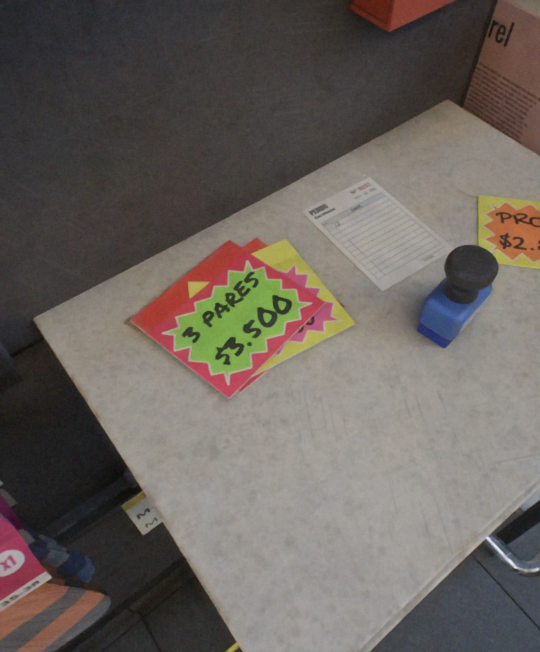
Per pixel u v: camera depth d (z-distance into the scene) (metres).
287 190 0.485
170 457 0.346
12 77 0.289
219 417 0.362
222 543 0.317
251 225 0.461
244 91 0.388
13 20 0.273
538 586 1.135
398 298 0.417
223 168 0.425
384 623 0.296
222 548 0.316
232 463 0.344
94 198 0.369
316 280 0.423
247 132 0.416
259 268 0.428
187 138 0.384
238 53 0.364
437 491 0.334
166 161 0.386
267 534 0.320
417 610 1.108
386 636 1.084
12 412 0.465
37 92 0.302
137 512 0.661
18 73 0.290
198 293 0.414
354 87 0.458
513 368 0.383
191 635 1.085
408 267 0.433
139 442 0.352
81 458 0.583
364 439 0.353
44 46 0.289
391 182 0.491
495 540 0.375
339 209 0.470
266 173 0.460
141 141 0.362
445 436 0.354
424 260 0.437
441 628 1.092
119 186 0.375
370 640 0.308
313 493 0.333
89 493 0.647
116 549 0.817
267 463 0.344
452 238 0.452
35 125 0.313
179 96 0.358
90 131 0.335
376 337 0.397
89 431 0.557
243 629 0.294
